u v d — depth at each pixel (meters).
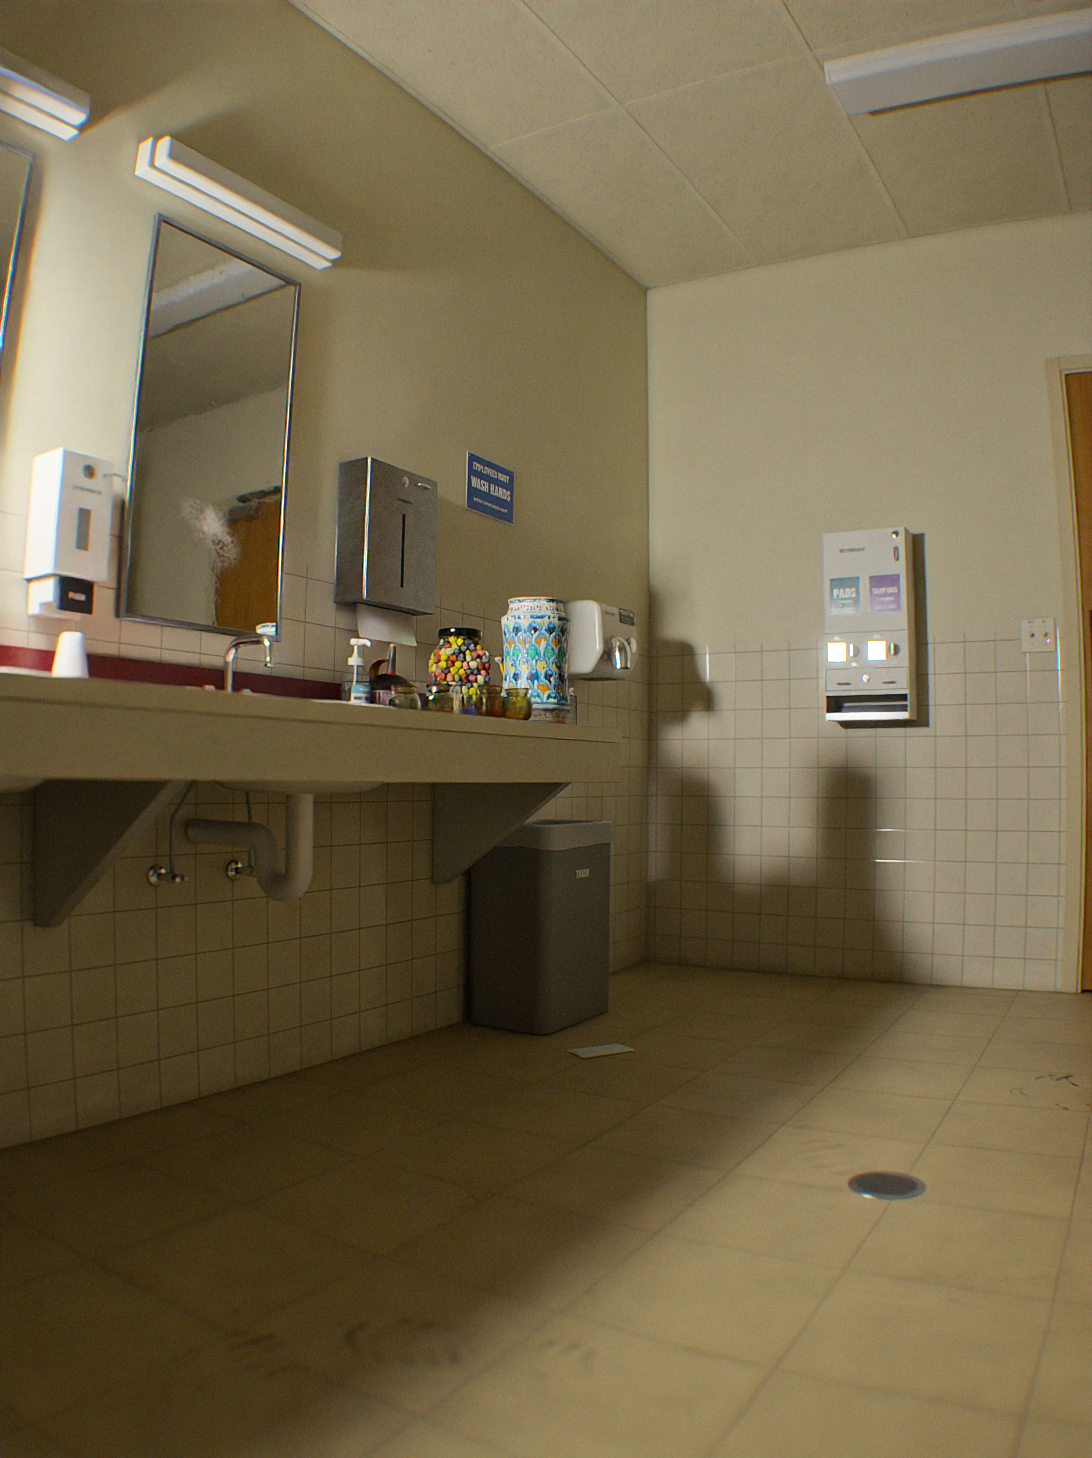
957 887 3.443
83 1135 1.856
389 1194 1.684
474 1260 1.438
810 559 3.786
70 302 1.902
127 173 2.000
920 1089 2.258
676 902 3.996
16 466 1.815
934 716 3.520
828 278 3.784
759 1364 1.133
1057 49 2.335
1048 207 3.280
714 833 3.931
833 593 3.592
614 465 3.898
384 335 2.753
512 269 3.312
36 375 1.844
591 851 3.073
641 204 3.502
